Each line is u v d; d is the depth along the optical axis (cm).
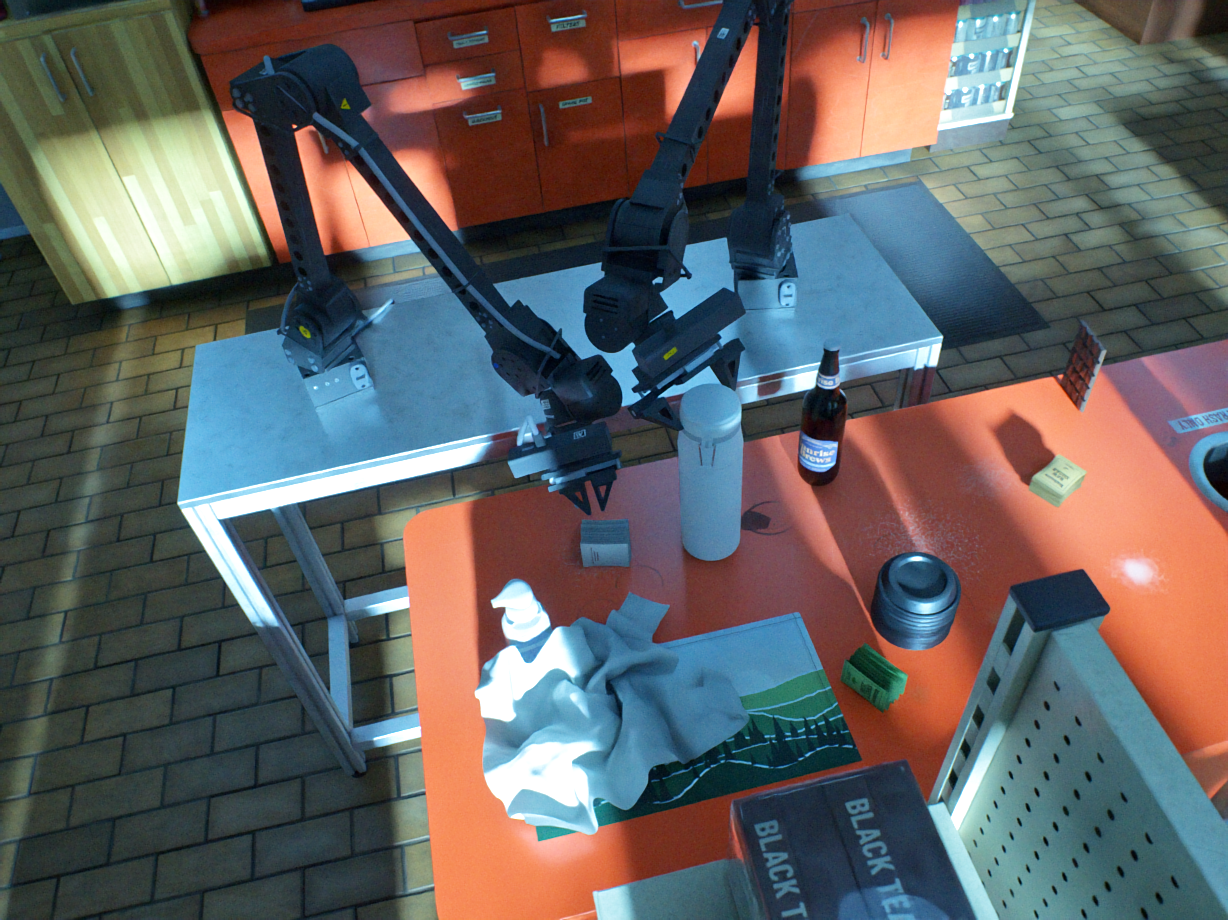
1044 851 65.8
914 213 331.9
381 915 182.4
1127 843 55.0
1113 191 333.9
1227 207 322.6
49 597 242.5
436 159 307.5
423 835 192.8
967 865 75.2
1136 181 337.3
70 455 279.1
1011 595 60.2
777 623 119.1
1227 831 49.3
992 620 117.1
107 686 222.7
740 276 153.1
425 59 284.2
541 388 119.6
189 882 189.2
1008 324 287.6
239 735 211.4
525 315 119.8
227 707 216.6
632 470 139.0
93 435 284.4
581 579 126.1
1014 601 60.0
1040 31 426.8
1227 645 112.1
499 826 103.9
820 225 172.8
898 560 114.3
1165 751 52.6
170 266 312.9
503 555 129.9
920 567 113.9
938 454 136.7
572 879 99.4
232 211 304.4
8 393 301.5
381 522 251.9
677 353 98.7
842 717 109.7
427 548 131.7
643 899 75.3
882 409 267.2
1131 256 307.3
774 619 119.5
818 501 132.3
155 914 185.2
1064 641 57.9
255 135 288.9
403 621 229.6
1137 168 343.1
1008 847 71.7
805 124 327.5
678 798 104.5
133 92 272.0
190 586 241.7
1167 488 129.2
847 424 142.2
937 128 340.0
